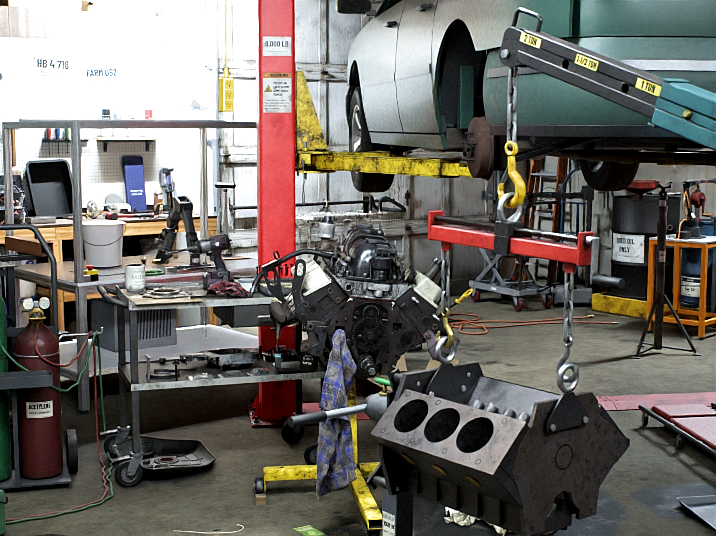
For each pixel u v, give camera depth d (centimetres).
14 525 464.4
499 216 262.7
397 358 451.4
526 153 450.8
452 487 268.4
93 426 618.4
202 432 607.2
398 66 562.9
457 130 493.5
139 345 709.8
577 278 1072.0
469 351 827.1
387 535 304.4
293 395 626.4
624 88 234.6
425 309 450.7
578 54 242.0
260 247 615.3
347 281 444.7
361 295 446.2
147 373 519.2
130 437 596.9
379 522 442.8
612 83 235.7
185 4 906.0
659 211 807.9
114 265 705.7
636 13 342.7
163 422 627.4
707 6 343.1
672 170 1012.4
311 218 873.9
